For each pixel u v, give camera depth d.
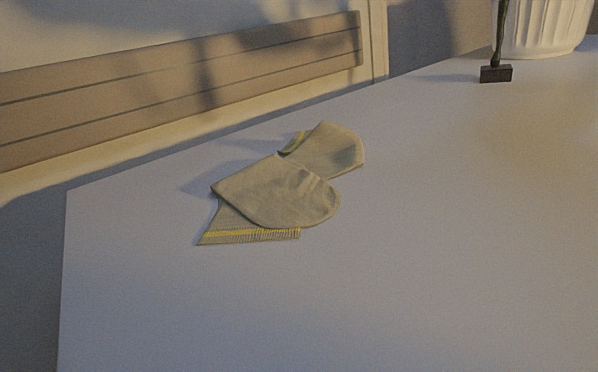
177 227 0.288
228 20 0.630
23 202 0.522
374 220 0.249
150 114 0.570
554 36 0.623
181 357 0.168
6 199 0.507
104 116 0.529
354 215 0.260
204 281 0.218
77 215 0.345
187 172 0.406
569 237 0.200
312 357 0.156
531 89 0.484
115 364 0.171
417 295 0.179
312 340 0.165
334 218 0.261
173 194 0.353
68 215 0.349
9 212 0.515
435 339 0.154
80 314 0.209
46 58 0.485
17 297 0.556
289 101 0.775
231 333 0.177
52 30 0.480
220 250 0.247
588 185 0.245
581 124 0.344
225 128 0.696
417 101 0.524
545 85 0.491
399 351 0.152
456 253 0.203
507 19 0.659
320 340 0.164
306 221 0.258
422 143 0.367
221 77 0.627
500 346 0.146
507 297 0.168
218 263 0.233
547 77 0.528
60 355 0.182
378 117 0.480
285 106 0.772
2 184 0.499
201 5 0.593
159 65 0.555
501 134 0.354
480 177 0.280
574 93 0.437
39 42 0.475
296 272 0.212
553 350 0.141
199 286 0.214
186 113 0.608
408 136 0.393
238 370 0.157
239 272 0.221
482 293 0.173
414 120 0.443
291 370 0.152
